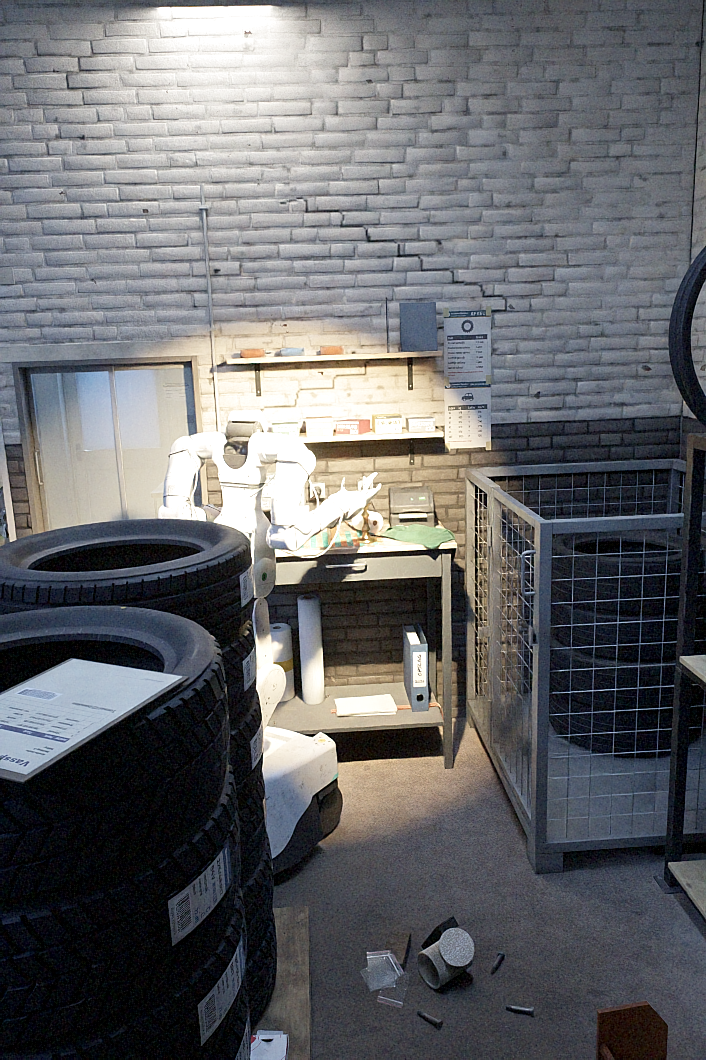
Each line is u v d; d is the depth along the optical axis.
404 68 3.323
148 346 3.495
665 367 3.654
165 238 3.407
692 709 3.339
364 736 3.808
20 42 3.220
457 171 3.421
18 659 1.568
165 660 1.347
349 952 2.449
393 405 3.617
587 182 3.462
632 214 3.503
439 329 3.560
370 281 3.496
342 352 3.405
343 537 3.399
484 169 3.425
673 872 2.594
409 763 3.547
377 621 3.834
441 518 3.744
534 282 3.544
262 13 3.248
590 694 3.268
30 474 3.583
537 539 2.543
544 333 3.590
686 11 3.343
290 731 3.191
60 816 1.028
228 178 3.371
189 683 1.195
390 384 3.595
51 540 2.020
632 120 3.419
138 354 3.499
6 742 0.998
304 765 2.855
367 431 3.523
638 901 2.624
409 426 3.471
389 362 3.575
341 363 3.566
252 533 2.738
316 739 2.999
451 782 3.380
